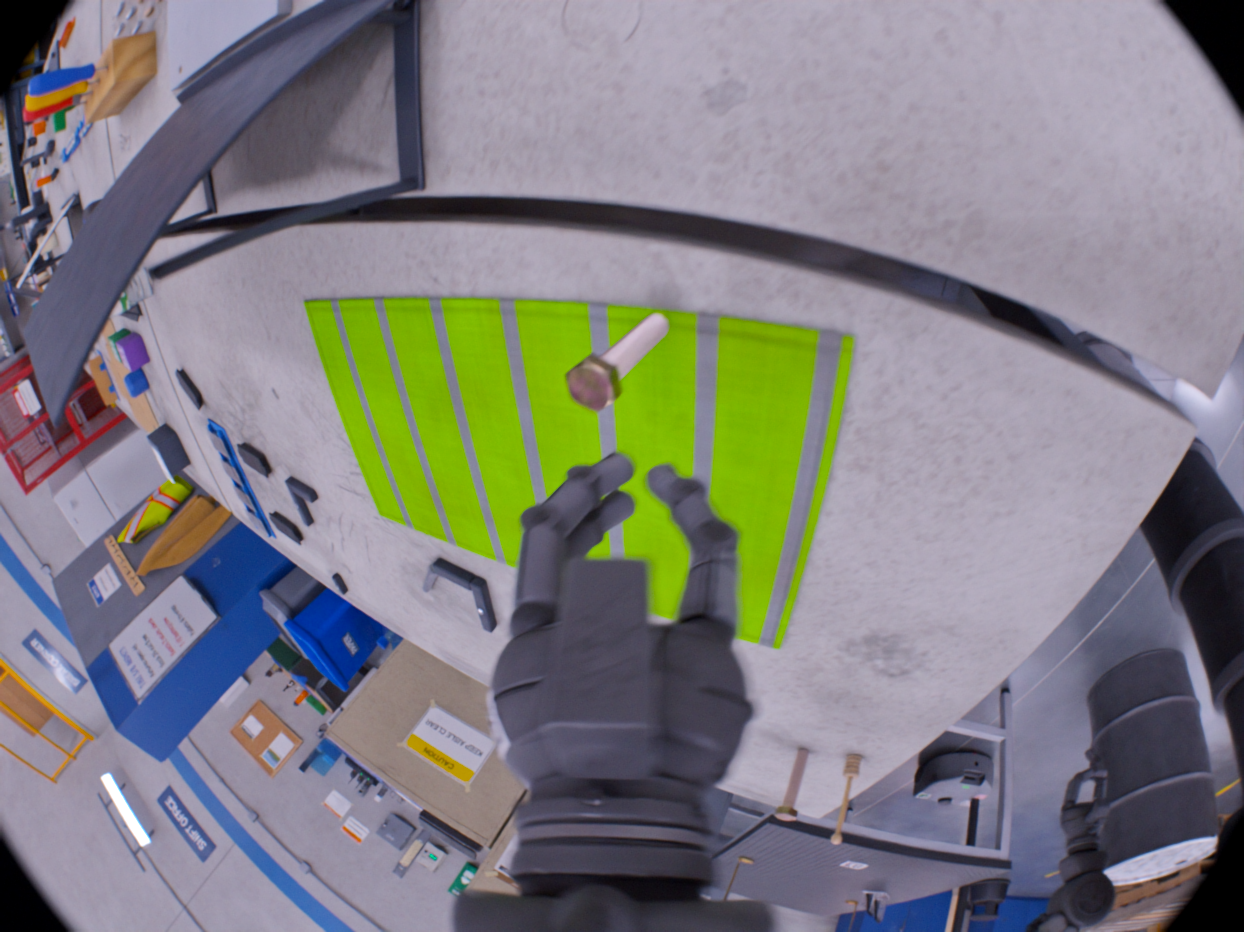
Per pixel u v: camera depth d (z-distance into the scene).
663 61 0.202
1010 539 0.262
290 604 2.362
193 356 0.675
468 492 0.478
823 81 0.178
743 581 0.385
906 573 0.316
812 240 0.784
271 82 0.173
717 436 0.321
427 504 0.528
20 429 2.433
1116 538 0.218
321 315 0.431
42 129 0.640
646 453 0.355
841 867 1.170
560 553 0.127
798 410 0.285
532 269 0.311
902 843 0.998
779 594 0.377
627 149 0.240
